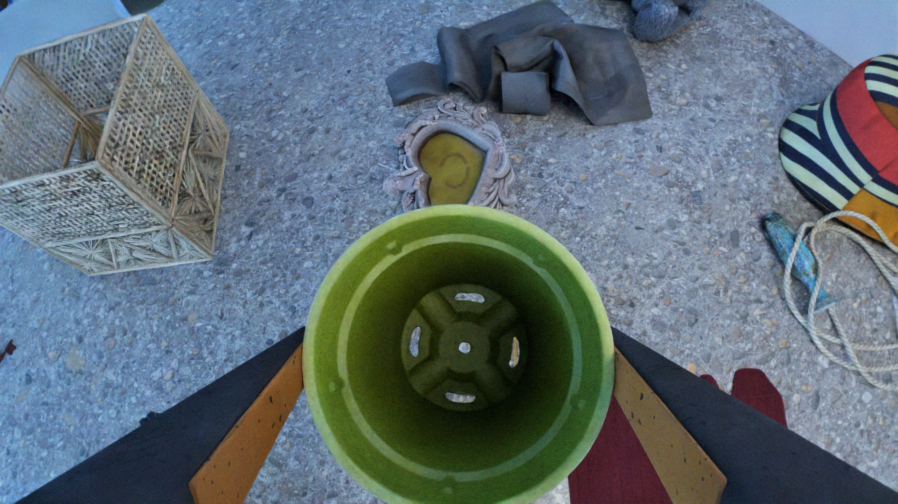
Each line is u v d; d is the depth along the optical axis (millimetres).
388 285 179
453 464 160
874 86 437
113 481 75
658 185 571
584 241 549
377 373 188
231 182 622
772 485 72
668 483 99
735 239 535
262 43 730
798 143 552
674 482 96
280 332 532
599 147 599
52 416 507
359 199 595
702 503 83
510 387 217
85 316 559
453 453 169
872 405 442
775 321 492
